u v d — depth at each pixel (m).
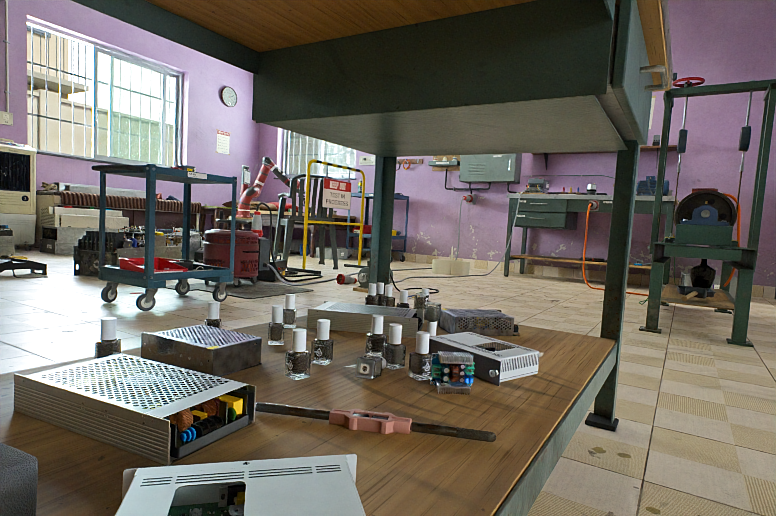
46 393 0.518
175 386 0.530
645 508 0.782
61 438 0.484
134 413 0.459
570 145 1.041
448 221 5.689
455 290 3.415
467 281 4.067
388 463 0.469
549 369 0.832
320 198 4.312
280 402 0.609
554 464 0.577
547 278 4.800
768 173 4.155
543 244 5.132
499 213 5.368
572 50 0.677
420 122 0.898
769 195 4.155
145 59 5.770
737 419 1.210
